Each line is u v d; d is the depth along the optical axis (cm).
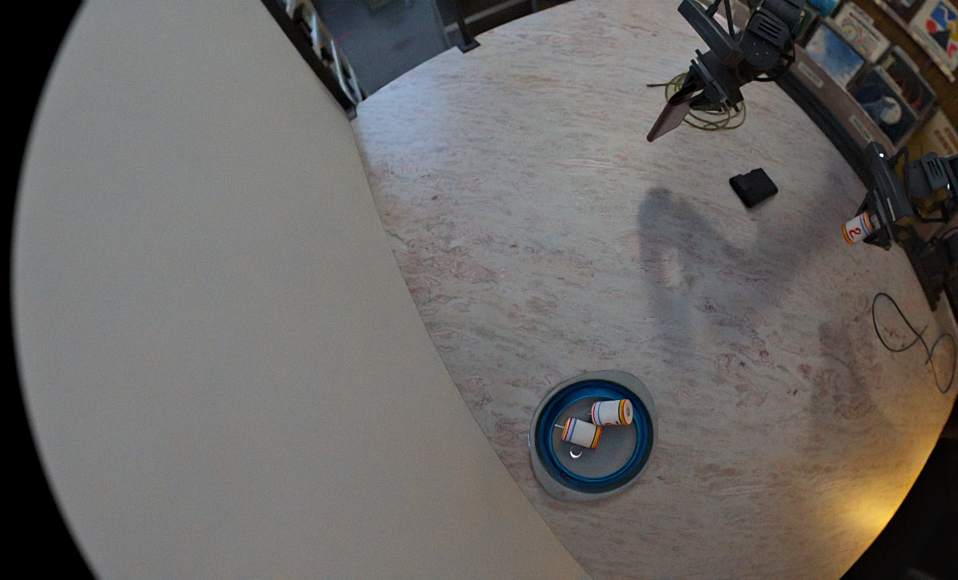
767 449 47.3
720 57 29.5
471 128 68.3
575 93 69.9
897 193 24.5
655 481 47.5
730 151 64.1
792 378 50.5
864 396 47.5
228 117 19.2
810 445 46.4
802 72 99.1
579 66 72.7
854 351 50.5
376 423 26.4
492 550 27.8
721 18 81.2
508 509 38.9
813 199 60.4
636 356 53.6
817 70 91.1
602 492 45.3
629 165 63.6
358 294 37.8
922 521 82.9
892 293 53.0
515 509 40.8
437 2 230.5
